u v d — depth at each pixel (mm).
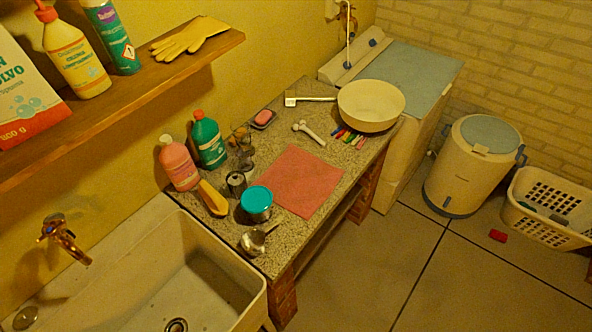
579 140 1653
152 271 1164
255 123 1377
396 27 1906
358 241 1912
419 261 1812
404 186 2065
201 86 1100
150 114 988
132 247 1037
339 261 1839
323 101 1455
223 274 1275
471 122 1658
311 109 1424
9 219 802
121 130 934
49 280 982
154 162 1094
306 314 1666
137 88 729
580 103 1547
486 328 1576
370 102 1394
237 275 1165
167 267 1223
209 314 1180
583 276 1707
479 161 1549
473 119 1672
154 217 1106
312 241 1482
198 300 1215
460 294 1685
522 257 1792
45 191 841
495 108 1831
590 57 1412
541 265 1757
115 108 687
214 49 820
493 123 1643
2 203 771
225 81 1182
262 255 994
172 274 1267
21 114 607
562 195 1903
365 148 1255
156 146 1068
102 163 936
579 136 1641
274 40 1295
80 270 997
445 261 1803
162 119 1034
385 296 1701
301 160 1230
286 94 1422
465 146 1576
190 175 1135
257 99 1393
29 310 919
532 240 1852
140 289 1155
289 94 1423
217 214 1065
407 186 2146
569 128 1649
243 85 1274
